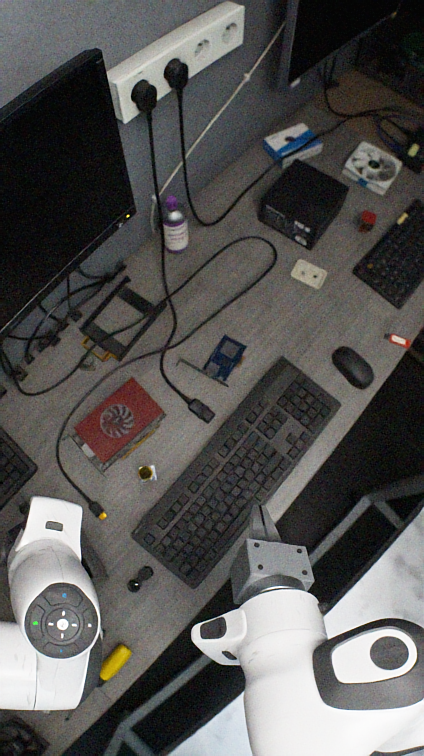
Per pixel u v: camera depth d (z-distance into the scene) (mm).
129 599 810
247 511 837
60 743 720
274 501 863
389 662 323
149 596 812
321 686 330
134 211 748
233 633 415
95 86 493
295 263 1017
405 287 978
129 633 791
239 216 1057
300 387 909
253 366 945
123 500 867
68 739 723
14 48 462
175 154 900
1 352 752
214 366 925
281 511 857
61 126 499
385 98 1195
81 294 980
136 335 946
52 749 715
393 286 981
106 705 747
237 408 919
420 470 1804
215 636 424
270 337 964
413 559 915
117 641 786
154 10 578
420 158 1078
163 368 946
